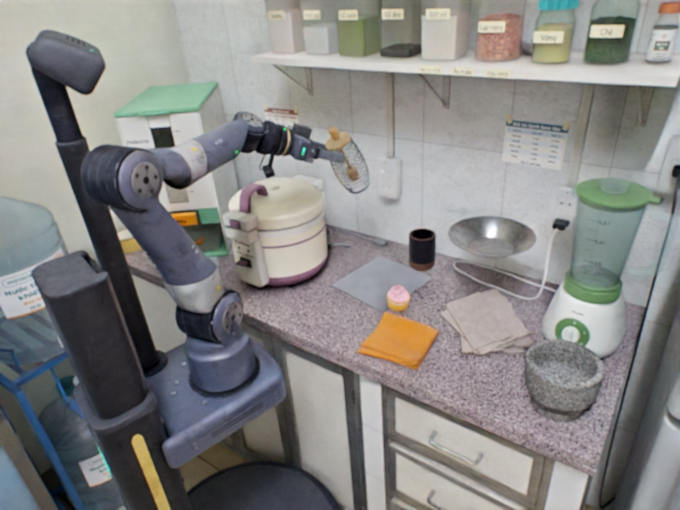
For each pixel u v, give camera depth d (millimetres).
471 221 1329
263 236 1391
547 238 1394
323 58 1306
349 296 1450
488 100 1316
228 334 1048
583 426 1008
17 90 1486
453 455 1141
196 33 1814
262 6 1595
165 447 998
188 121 1471
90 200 959
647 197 1006
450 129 1414
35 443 1808
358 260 1620
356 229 1794
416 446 1265
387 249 1669
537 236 1408
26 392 1734
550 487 1060
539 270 1452
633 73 924
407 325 1278
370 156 1615
